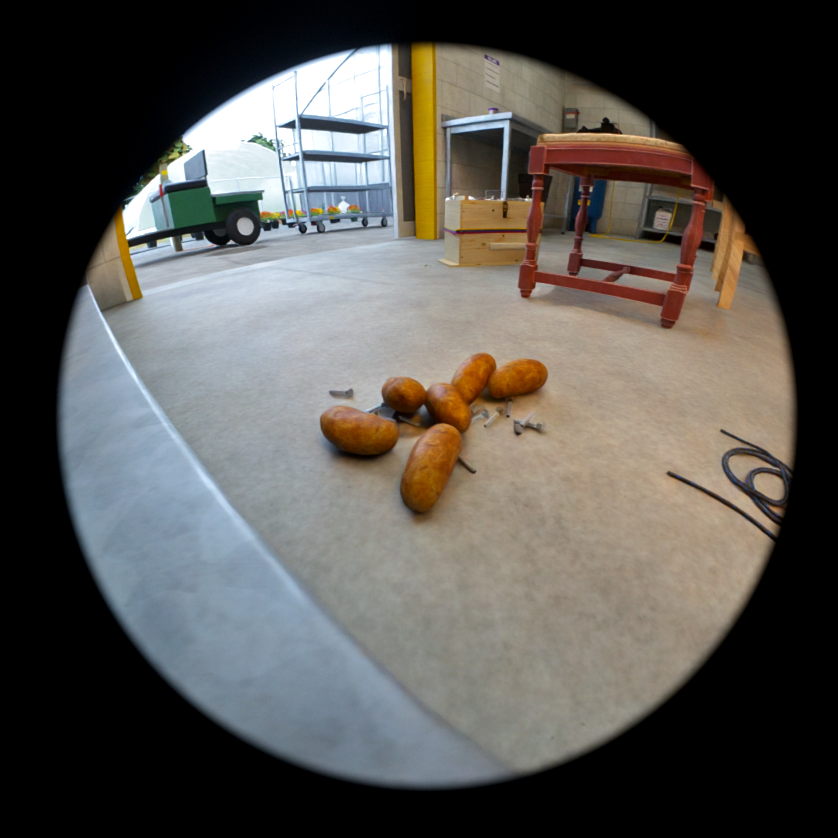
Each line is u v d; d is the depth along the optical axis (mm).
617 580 252
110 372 139
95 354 163
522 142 2797
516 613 235
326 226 5705
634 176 981
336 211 6680
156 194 2585
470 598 246
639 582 248
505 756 158
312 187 3609
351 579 261
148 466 83
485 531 298
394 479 356
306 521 310
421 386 418
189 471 82
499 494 336
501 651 213
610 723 166
